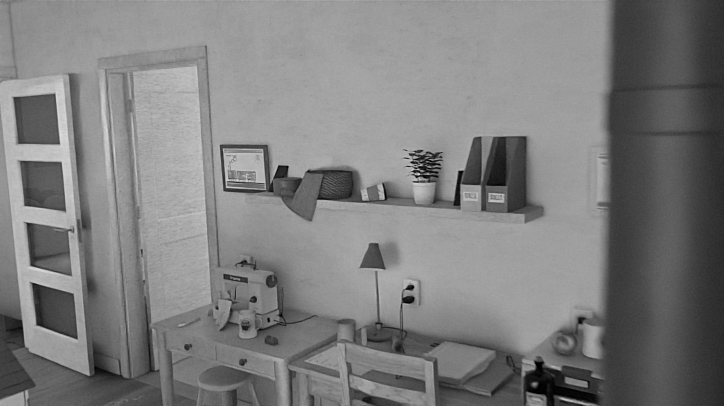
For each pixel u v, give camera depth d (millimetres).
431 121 2863
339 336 2900
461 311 2898
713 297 566
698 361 576
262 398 3727
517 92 2619
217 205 3738
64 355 4689
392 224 3052
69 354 4642
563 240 2587
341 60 3102
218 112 3635
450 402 2307
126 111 4314
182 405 4023
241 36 3459
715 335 571
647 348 597
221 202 3716
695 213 560
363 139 3086
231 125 3589
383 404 2486
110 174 4279
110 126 4235
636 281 600
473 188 2534
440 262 2928
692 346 576
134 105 4318
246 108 3506
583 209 2525
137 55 3959
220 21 3535
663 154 568
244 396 3815
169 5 3757
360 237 3171
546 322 2672
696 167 555
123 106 4279
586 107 2469
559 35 2493
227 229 3715
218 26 3549
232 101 3561
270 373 2898
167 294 4641
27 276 4886
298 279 3445
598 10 2400
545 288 2656
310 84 3230
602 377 665
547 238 2624
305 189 3068
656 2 557
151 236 4480
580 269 2562
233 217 3674
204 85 3650
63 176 4379
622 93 593
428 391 2220
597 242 2510
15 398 1711
